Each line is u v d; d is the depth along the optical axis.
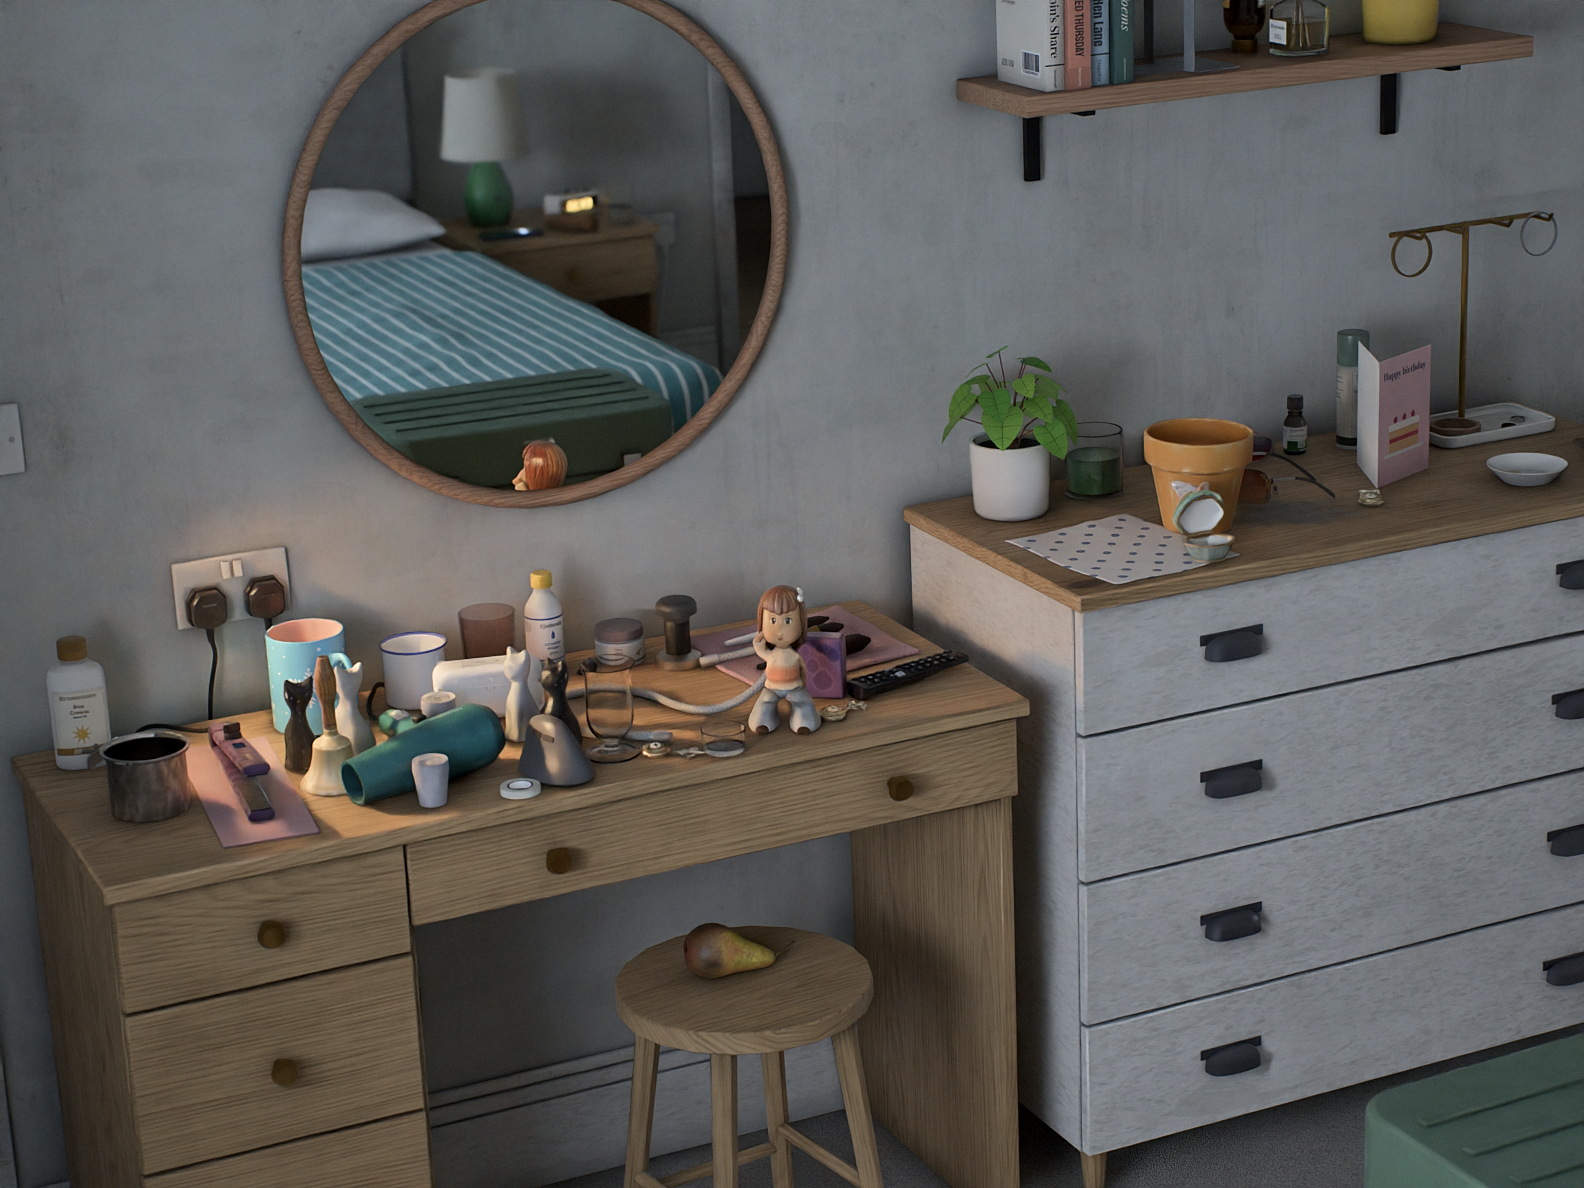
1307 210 4.530
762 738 3.848
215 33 3.799
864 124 4.196
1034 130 4.294
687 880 4.378
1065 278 4.388
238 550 3.978
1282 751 4.148
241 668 4.020
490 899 3.709
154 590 3.945
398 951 3.675
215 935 3.572
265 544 3.991
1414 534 4.131
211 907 3.561
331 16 3.854
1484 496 4.274
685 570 4.253
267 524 3.986
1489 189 4.656
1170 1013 4.180
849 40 4.156
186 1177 3.634
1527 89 4.639
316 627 3.977
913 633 4.202
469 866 3.686
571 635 4.206
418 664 3.976
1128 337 4.456
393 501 4.050
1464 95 4.594
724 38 4.080
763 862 4.423
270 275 3.905
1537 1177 2.895
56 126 3.747
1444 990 4.374
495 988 4.294
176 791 3.675
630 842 3.769
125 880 3.505
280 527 3.994
